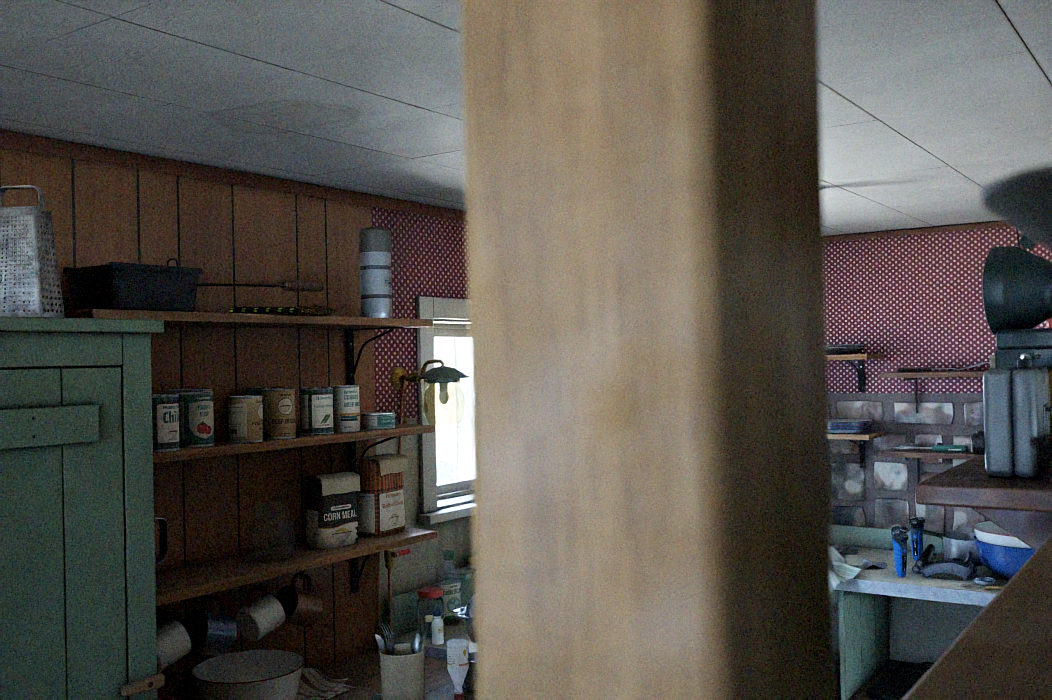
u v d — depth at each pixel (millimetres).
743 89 130
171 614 2256
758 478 131
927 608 3853
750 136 131
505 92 139
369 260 2594
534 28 136
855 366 3912
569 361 133
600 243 131
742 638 126
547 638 136
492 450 141
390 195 2839
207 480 2344
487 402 141
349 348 2721
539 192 136
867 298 3974
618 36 129
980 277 3739
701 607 123
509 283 139
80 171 2100
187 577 2146
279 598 2380
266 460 2490
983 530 3507
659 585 126
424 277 2999
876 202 3181
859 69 1679
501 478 140
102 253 2137
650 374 127
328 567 2652
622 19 129
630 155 128
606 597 130
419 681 2299
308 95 1765
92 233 2120
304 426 2383
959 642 405
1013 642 403
